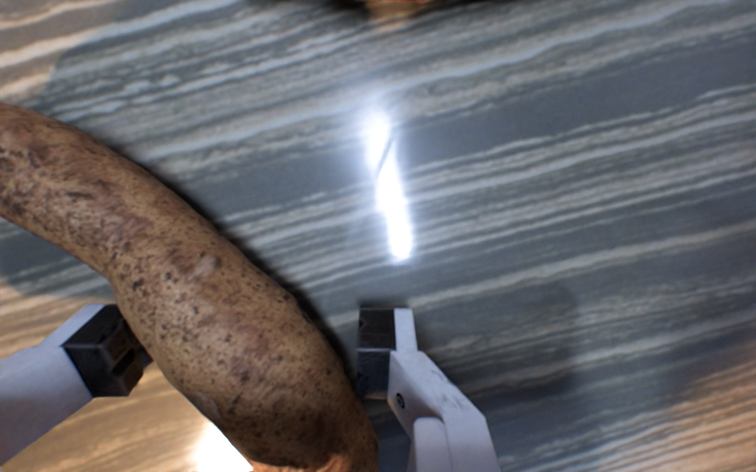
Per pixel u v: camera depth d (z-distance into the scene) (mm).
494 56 96
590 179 100
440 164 98
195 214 86
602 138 99
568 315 103
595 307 103
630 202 101
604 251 102
